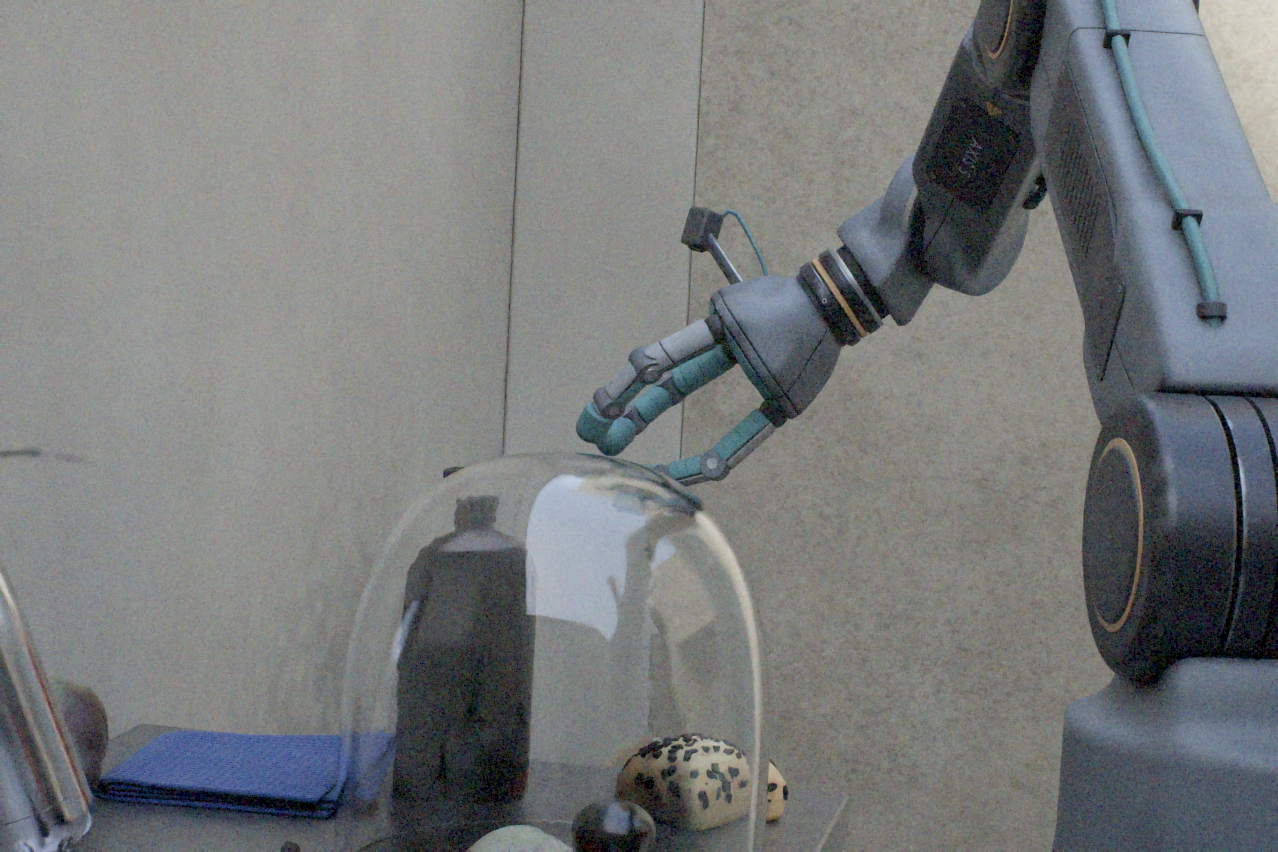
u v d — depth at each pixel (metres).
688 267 2.847
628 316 2.863
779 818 1.712
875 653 2.845
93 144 1.764
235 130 2.025
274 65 2.100
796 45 2.801
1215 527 1.028
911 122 2.785
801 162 2.812
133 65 1.820
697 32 2.820
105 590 1.838
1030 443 2.792
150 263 1.877
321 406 2.278
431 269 2.582
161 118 1.877
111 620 1.853
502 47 2.786
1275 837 1.030
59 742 1.500
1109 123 1.212
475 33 2.678
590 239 2.863
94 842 1.568
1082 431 2.781
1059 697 2.811
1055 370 2.780
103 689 1.847
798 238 2.820
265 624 2.175
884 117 2.790
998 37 1.361
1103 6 1.280
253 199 2.075
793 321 1.649
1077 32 1.272
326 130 2.238
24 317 1.677
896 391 2.815
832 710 2.860
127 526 1.870
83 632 1.806
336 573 2.353
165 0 1.868
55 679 1.656
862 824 2.865
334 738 1.795
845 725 2.858
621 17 2.834
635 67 2.837
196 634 2.020
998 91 1.459
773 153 2.817
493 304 2.825
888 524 2.829
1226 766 1.029
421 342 2.566
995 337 2.789
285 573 2.216
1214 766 1.031
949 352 2.800
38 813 1.489
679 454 2.868
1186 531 1.027
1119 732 1.061
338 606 2.366
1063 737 1.102
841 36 2.791
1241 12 2.710
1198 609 1.034
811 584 2.851
